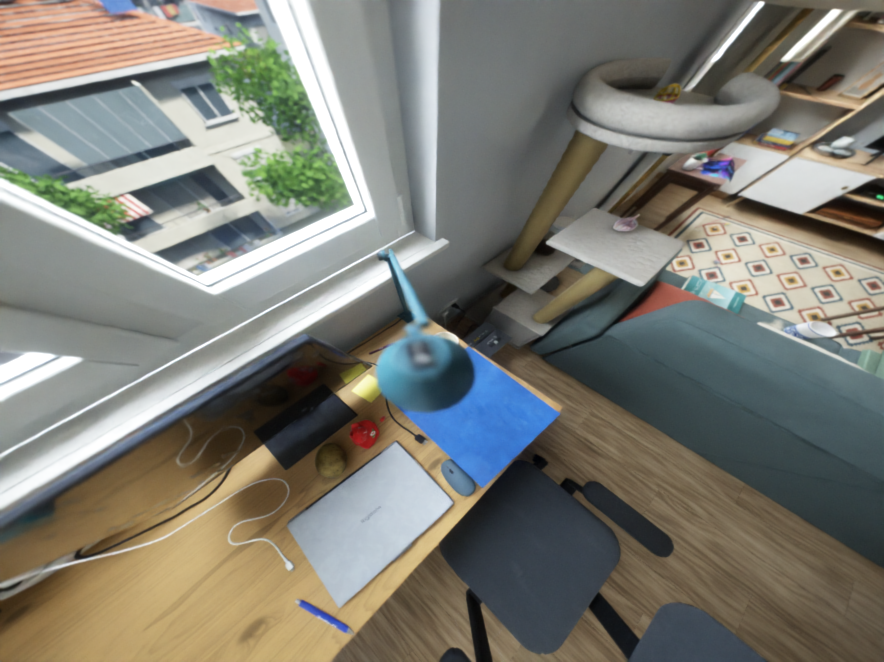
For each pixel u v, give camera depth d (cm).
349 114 30.5
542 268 97.7
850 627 89.3
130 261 27.7
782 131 177.1
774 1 44.1
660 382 86.0
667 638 51.1
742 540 101.6
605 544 68.3
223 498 52.7
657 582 95.5
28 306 26.2
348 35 24.8
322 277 53.4
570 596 63.1
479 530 69.9
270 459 56.4
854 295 163.3
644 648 52.1
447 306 117.2
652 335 71.4
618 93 37.1
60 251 23.5
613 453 117.9
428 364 15.6
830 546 100.5
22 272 24.0
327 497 51.2
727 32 78.0
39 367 31.7
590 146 48.3
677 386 82.0
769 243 188.5
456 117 35.4
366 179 39.4
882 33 137.1
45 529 24.1
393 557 46.5
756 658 43.1
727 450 94.1
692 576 96.3
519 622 61.0
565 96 48.6
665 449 118.6
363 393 63.1
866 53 143.7
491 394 56.5
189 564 47.5
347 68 26.8
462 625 90.2
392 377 21.3
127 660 41.5
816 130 173.4
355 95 29.3
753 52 67.6
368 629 89.8
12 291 24.6
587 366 110.1
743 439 82.7
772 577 96.0
